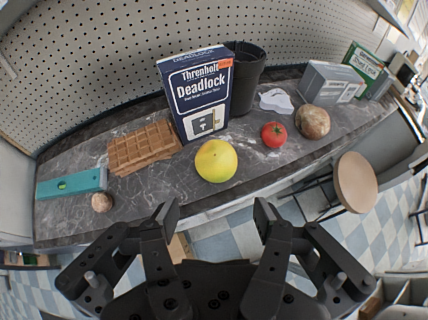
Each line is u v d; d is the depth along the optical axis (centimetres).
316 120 31.4
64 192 27.5
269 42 38.2
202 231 107.0
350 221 100.9
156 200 29.6
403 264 59.4
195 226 108.7
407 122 43.6
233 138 35.7
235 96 30.7
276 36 36.6
